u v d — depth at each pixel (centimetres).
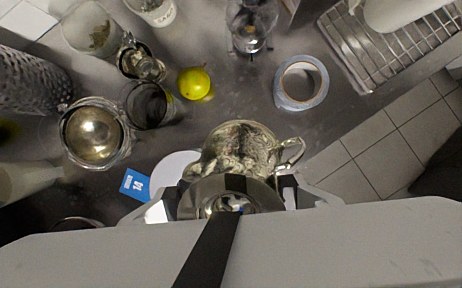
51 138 54.3
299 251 7.7
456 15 46.9
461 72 119.9
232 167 14.1
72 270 8.0
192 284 5.9
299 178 13.8
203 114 52.2
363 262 7.1
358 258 7.2
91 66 53.0
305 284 6.6
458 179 106.3
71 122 46.8
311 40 50.2
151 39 52.0
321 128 50.9
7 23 46.5
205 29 51.3
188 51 51.7
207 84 47.0
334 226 8.6
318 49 50.2
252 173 14.0
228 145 16.3
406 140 129.0
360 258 7.2
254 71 51.1
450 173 112.8
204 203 13.1
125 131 45.8
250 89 51.4
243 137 17.5
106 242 9.1
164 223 10.0
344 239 8.0
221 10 50.9
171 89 52.3
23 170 46.5
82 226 53.6
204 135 52.4
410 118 128.3
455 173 110.3
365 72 49.5
